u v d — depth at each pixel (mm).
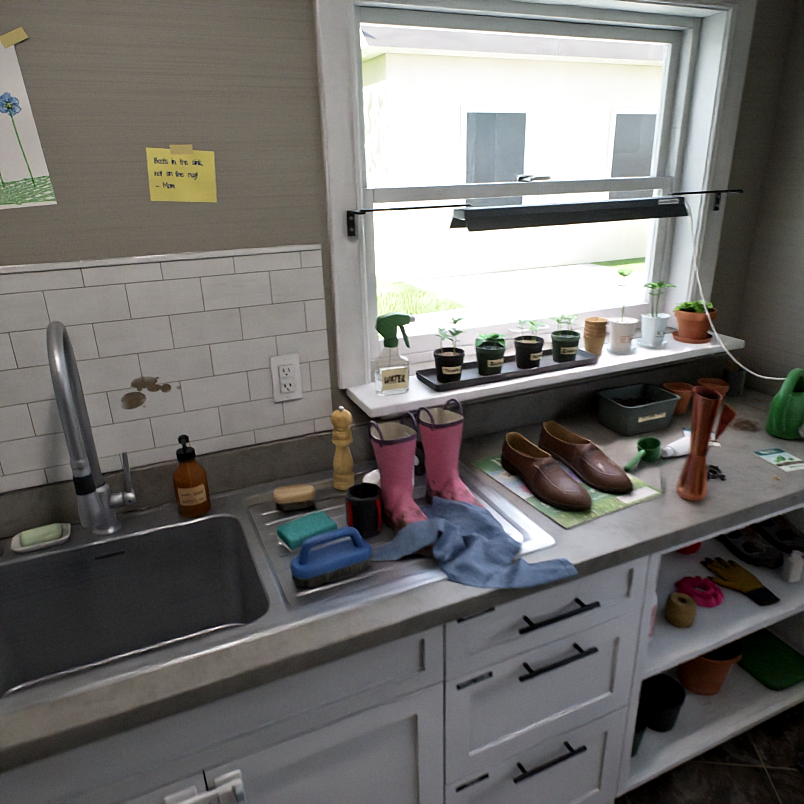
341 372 1539
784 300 1944
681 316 1851
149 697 924
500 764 1357
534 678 1321
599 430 1795
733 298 2054
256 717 1048
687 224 1915
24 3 1083
